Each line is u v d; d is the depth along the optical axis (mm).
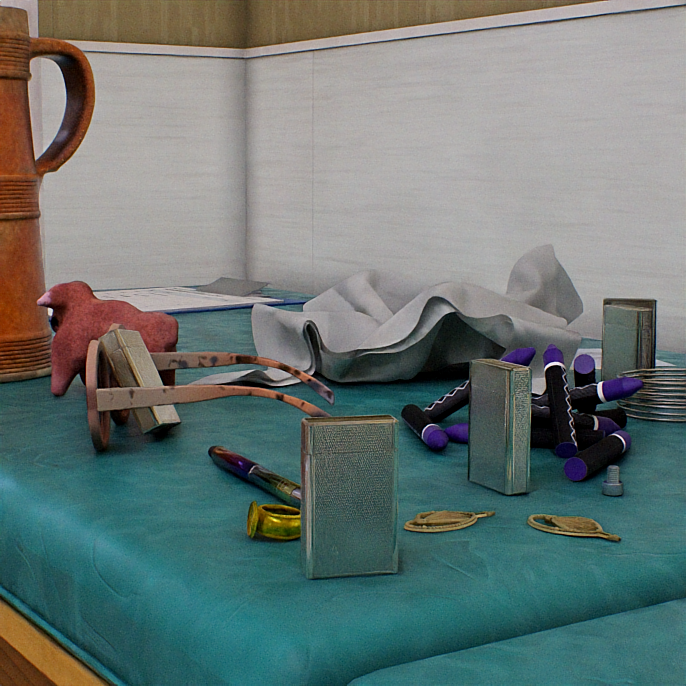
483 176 1498
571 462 717
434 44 1556
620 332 958
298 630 499
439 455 777
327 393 885
